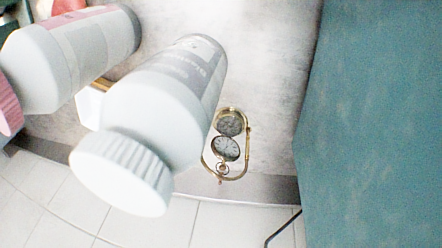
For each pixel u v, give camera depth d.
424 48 0.050
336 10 0.140
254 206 0.350
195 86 0.133
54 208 0.315
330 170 0.154
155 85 0.107
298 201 0.339
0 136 0.368
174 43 0.185
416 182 0.055
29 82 0.095
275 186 0.372
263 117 0.306
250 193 0.362
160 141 0.103
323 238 0.140
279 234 0.298
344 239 0.107
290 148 0.342
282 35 0.217
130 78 0.111
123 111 0.100
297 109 0.285
